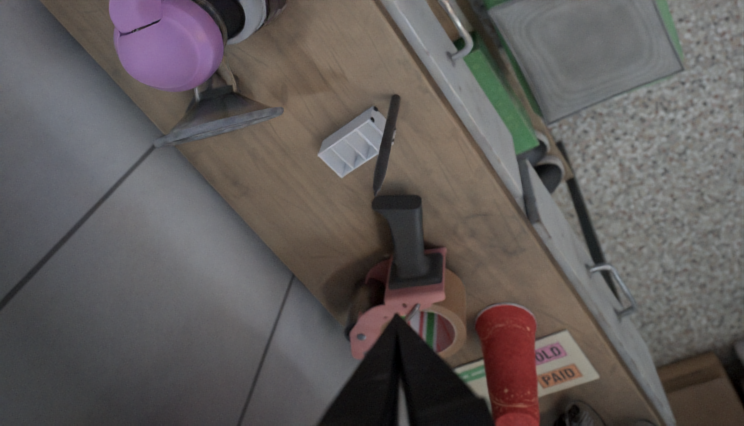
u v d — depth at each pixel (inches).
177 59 11.29
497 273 22.07
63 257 15.10
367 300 21.25
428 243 21.60
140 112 20.21
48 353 13.61
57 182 16.02
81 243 15.75
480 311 23.02
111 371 14.73
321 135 19.73
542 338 23.37
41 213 15.16
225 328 18.79
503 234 21.21
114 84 19.77
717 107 52.20
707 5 48.06
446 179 20.25
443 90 20.64
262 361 19.52
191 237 19.44
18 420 12.40
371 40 18.06
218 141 20.09
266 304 21.08
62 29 18.92
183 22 11.44
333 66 18.54
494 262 21.83
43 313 13.96
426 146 19.69
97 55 18.85
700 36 49.30
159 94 19.38
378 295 21.68
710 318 63.77
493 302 22.76
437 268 20.11
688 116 52.77
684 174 55.59
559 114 34.23
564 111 34.05
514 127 41.47
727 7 48.04
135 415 14.72
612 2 30.63
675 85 51.47
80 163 16.99
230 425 17.12
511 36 32.14
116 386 14.66
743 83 51.01
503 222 20.96
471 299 22.75
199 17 11.70
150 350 16.00
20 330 13.32
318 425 5.01
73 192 16.31
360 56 18.32
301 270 22.58
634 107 52.68
